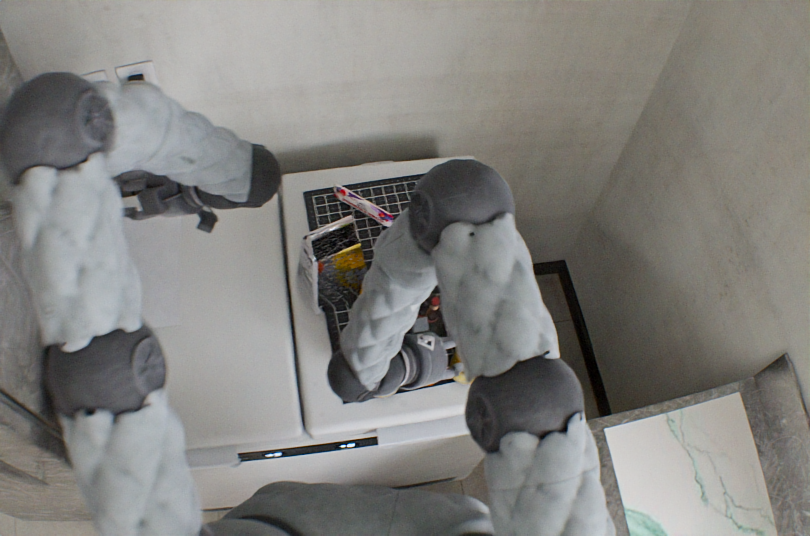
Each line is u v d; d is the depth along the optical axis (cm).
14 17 93.2
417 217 56.2
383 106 140.2
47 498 134.1
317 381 112.8
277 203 132.1
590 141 164.4
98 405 40.4
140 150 48.6
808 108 91.9
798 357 103.7
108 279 41.4
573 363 214.8
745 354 122.4
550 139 161.1
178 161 55.8
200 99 126.6
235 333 116.3
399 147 154.3
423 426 112.3
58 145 37.7
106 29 103.5
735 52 110.4
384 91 135.9
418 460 148.2
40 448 95.1
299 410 110.9
